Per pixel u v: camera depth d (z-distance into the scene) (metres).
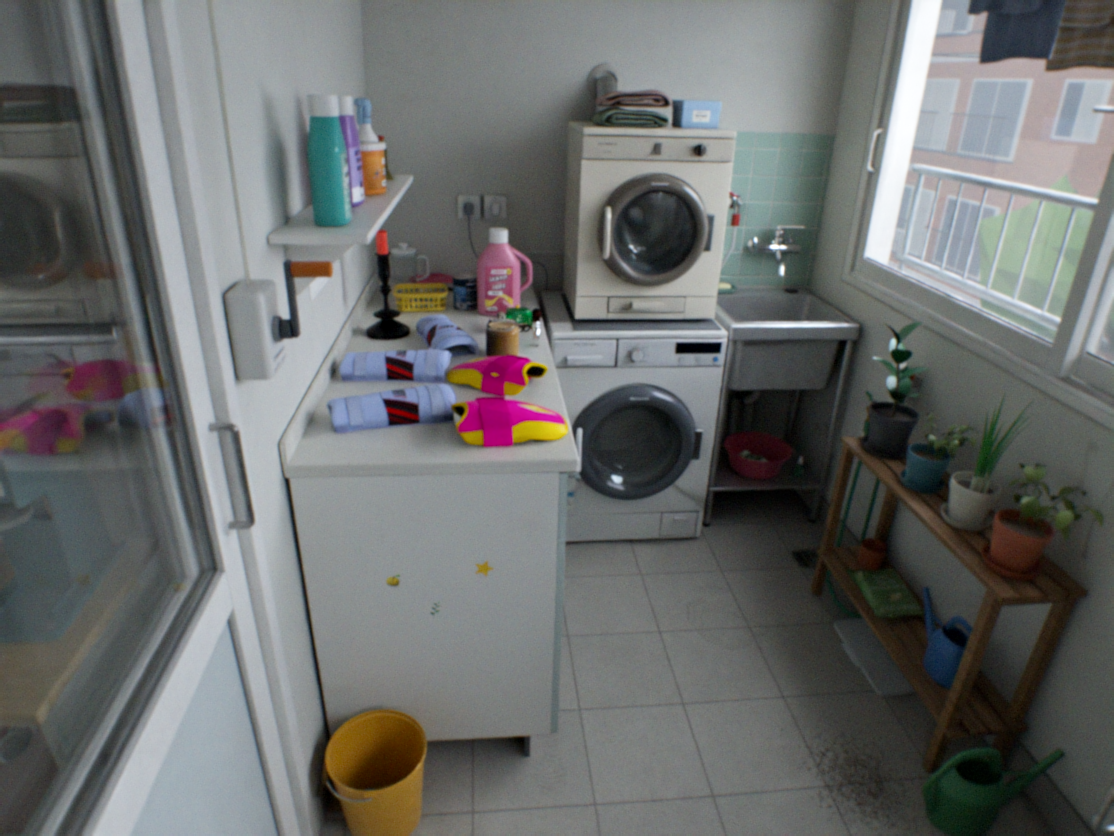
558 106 2.605
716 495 3.084
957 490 1.776
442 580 1.568
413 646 1.640
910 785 1.790
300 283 1.498
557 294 2.794
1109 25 1.414
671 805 1.733
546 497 1.501
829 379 2.672
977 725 1.757
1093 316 1.637
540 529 1.534
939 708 1.807
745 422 3.142
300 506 1.458
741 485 2.809
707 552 2.702
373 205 1.681
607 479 2.585
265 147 1.332
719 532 2.826
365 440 1.516
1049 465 1.705
